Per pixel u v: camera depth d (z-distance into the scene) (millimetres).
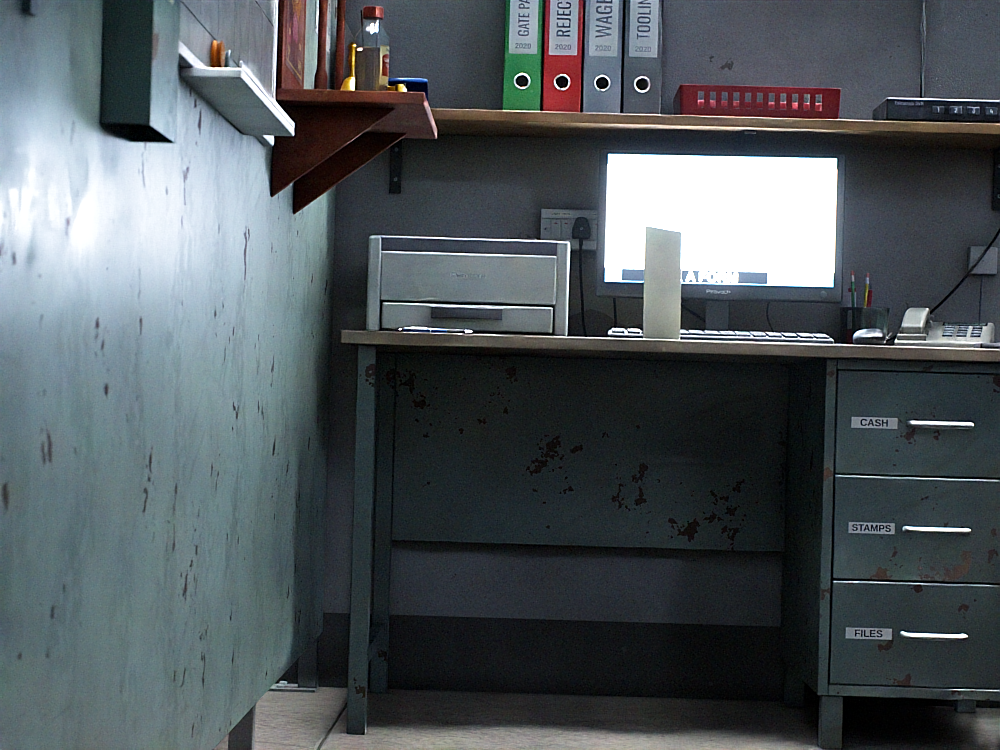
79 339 2194
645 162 4708
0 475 1884
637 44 4648
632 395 4822
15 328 1923
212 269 3076
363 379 4221
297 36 3930
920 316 4661
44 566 2065
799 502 4564
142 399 2556
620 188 4711
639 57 4648
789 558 4711
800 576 4511
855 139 4776
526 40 4652
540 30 4652
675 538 4817
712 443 4818
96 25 2232
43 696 2077
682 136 4812
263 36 3456
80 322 2196
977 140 4731
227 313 3238
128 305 2452
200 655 3069
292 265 4077
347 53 4741
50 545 2089
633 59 4648
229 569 3340
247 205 3425
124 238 2416
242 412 3437
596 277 4716
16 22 1894
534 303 4506
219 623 3249
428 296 4505
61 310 2107
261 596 3751
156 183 2608
